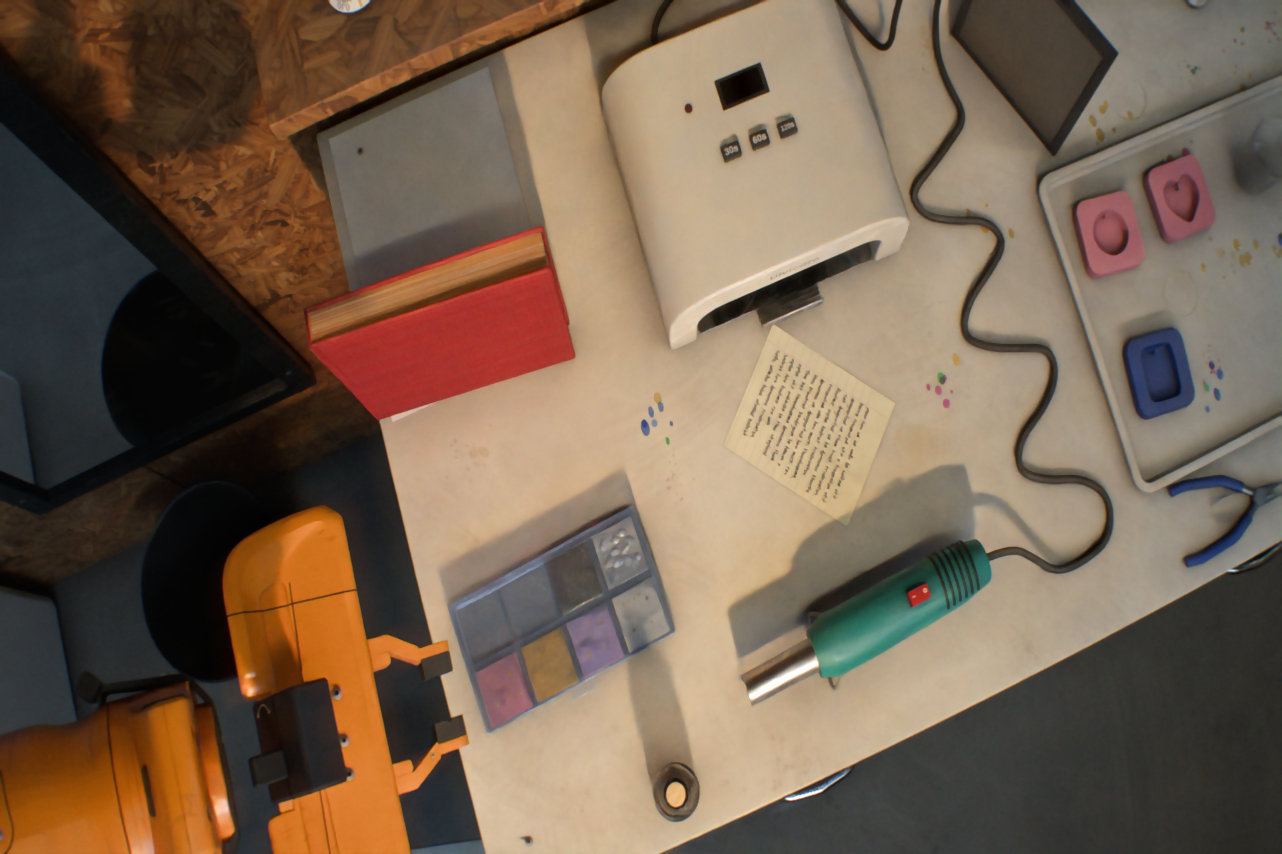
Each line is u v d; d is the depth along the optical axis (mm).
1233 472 1027
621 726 1009
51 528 1722
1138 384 1027
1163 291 1053
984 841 1845
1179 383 1028
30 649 1794
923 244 1070
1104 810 1845
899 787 1864
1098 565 1018
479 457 1051
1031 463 1035
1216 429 1031
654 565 1031
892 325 1059
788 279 1058
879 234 995
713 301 977
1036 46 995
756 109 989
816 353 1056
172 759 527
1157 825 1837
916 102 1093
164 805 526
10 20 794
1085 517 1025
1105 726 1867
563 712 1013
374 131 1103
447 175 1093
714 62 997
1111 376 1042
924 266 1067
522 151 1096
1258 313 1047
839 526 1031
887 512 1032
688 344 1061
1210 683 1871
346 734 622
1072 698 1876
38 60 846
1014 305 1058
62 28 829
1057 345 1051
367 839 616
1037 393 1045
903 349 1055
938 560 973
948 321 1058
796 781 997
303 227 1266
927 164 1082
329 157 1101
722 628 1020
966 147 1084
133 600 1948
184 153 1046
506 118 1102
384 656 644
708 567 1029
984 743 1870
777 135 985
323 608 631
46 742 563
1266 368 1039
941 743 1872
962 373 1050
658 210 988
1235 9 1101
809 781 997
